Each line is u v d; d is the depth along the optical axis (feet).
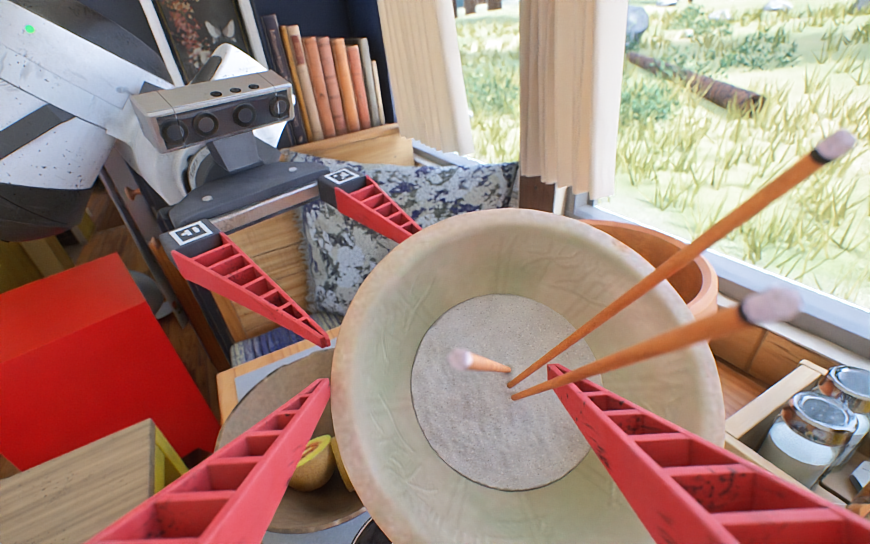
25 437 3.015
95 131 0.980
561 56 1.497
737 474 0.236
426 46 2.298
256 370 1.691
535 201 2.086
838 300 1.269
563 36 1.463
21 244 6.747
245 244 2.931
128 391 3.392
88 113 0.945
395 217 0.824
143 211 4.045
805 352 1.223
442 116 2.418
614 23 1.305
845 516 0.194
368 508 0.435
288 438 0.332
